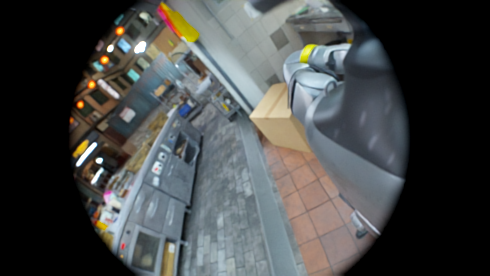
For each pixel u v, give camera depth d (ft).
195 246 5.277
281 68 7.402
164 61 14.424
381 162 0.351
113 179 6.127
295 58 1.188
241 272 3.696
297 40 6.682
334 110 0.485
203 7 5.546
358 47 0.372
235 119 9.881
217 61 6.372
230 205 5.544
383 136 0.336
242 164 6.568
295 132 4.254
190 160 9.309
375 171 0.378
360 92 0.359
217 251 4.597
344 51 0.833
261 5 0.249
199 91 7.709
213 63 6.388
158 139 7.438
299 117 0.846
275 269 3.265
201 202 6.732
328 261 2.726
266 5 0.242
